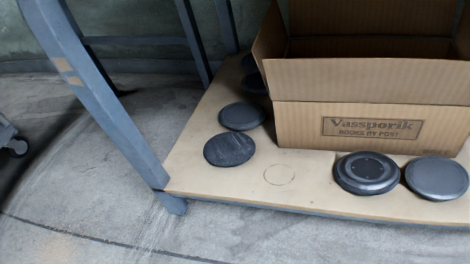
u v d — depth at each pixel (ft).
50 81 5.271
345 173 2.348
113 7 4.185
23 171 3.768
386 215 2.192
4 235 3.080
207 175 2.650
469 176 2.203
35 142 4.143
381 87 1.971
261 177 2.563
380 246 2.590
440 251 2.461
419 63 1.715
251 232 2.833
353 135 2.464
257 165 2.660
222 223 2.934
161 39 3.615
